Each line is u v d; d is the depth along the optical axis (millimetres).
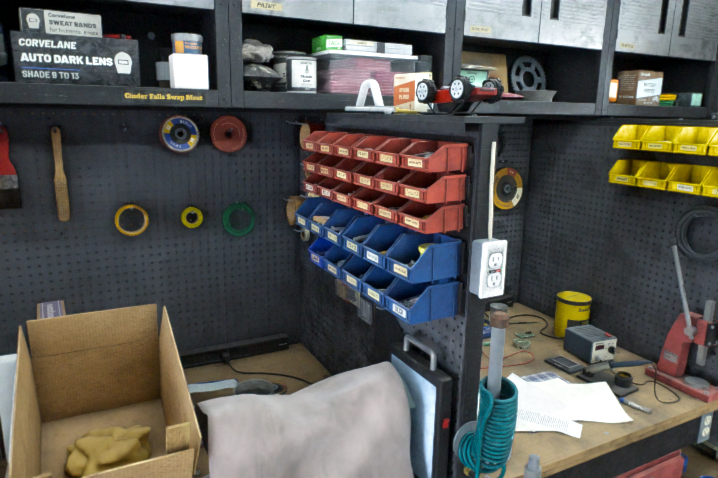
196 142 1654
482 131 1029
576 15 1915
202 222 1765
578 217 2162
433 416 1171
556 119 2393
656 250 1880
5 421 1239
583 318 2073
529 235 2408
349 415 1131
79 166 1587
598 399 1655
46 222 1560
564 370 1838
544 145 2287
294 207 1877
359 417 1143
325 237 1406
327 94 1548
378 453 1130
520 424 1512
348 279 1308
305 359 1893
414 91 1278
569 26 1911
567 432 1481
